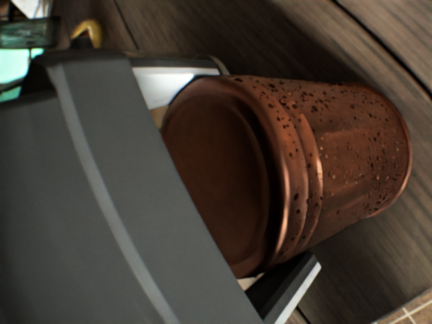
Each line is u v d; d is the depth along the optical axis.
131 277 0.066
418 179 0.192
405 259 0.206
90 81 0.068
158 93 0.121
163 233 0.074
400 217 0.203
